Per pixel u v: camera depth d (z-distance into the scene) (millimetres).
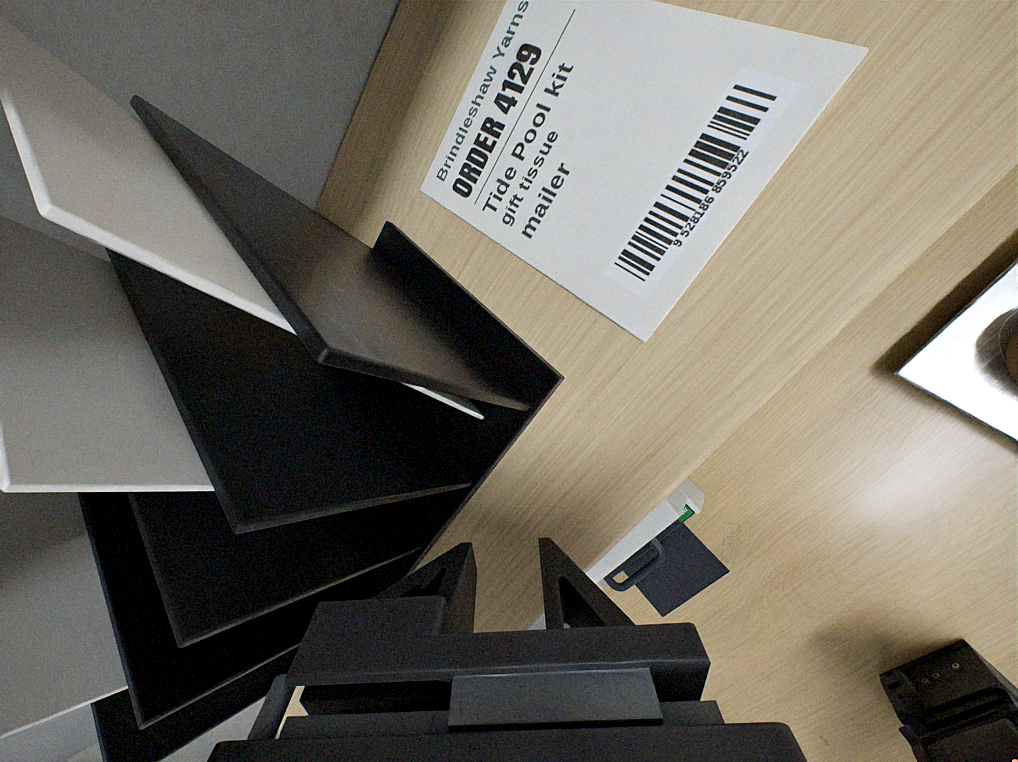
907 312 435
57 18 157
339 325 81
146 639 136
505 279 181
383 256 217
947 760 311
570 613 127
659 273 142
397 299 149
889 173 111
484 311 180
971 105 103
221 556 127
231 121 214
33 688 112
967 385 385
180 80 191
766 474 506
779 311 125
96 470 75
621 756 64
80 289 112
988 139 101
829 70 116
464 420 187
